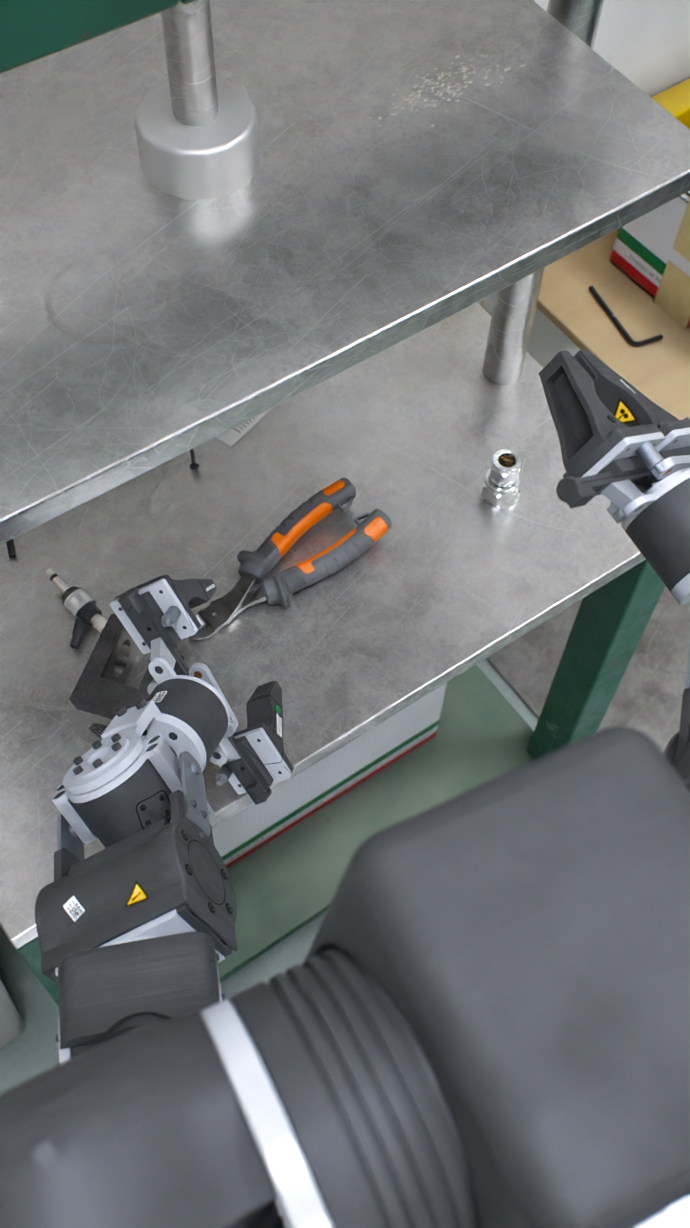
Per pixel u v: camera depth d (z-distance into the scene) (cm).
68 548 102.4
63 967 60.7
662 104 138.6
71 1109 32.5
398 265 69.6
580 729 136.2
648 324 132.5
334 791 142.8
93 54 78.2
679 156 74.5
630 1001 32.7
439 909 33.9
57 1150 31.8
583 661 125.1
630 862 34.7
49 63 77.7
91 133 74.6
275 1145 32.9
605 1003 32.7
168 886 63.6
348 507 102.8
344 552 99.9
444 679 97.9
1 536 61.1
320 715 95.0
